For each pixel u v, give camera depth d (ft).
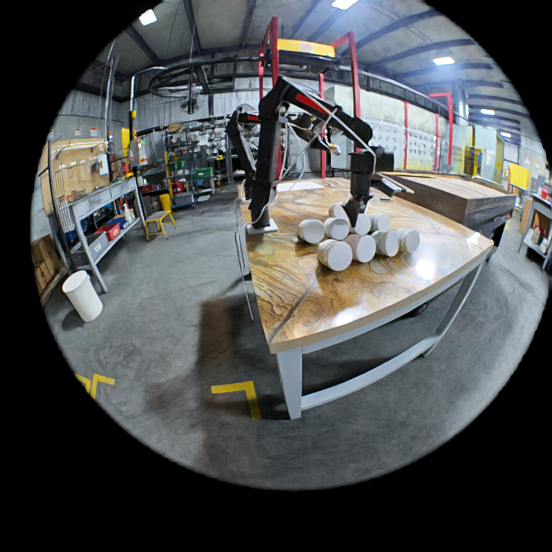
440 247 1.559
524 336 1.559
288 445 1.450
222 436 1.483
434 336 2.232
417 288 1.104
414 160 17.509
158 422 1.358
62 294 3.098
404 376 2.283
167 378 2.236
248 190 3.022
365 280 1.245
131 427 0.961
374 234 1.502
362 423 1.679
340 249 1.267
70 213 2.787
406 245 1.398
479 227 2.781
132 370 2.116
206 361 2.753
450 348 2.483
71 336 1.972
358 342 3.146
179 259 5.966
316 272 1.362
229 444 1.372
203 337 3.257
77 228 3.002
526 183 8.230
